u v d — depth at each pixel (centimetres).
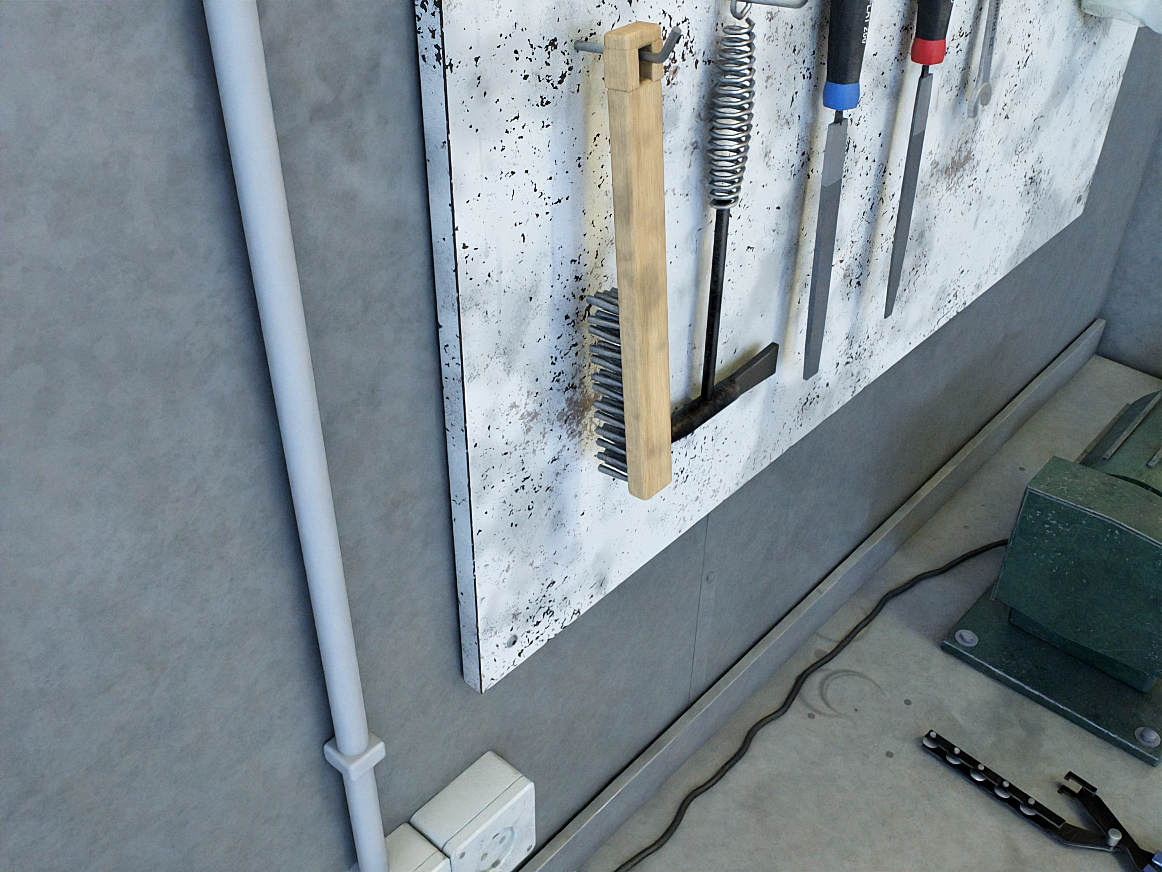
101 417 49.2
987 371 144.0
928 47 83.4
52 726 54.3
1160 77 147.7
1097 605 110.5
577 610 84.3
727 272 80.3
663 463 69.7
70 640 53.0
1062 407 166.1
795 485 111.7
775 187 80.4
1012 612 128.7
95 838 59.5
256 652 62.9
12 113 41.2
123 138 44.7
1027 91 108.9
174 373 51.1
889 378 119.0
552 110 59.6
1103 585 109.0
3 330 44.3
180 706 60.2
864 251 96.1
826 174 79.8
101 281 46.6
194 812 64.6
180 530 55.2
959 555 141.0
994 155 109.3
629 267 61.6
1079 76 118.1
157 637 57.0
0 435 46.0
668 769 113.2
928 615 132.8
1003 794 112.0
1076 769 116.2
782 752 117.2
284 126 50.1
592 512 80.0
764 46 72.0
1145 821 111.5
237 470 56.4
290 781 70.1
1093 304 170.4
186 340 50.9
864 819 111.2
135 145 45.2
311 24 49.0
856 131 86.1
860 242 94.8
